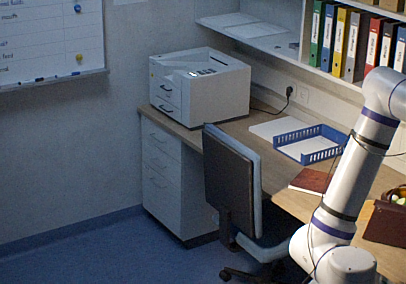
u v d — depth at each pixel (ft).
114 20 12.980
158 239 14.226
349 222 8.079
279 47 12.321
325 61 11.158
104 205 14.322
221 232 11.480
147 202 14.486
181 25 13.822
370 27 10.230
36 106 12.724
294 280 13.106
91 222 14.280
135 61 13.534
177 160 13.081
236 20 13.700
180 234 13.614
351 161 7.932
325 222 8.056
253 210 10.723
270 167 11.659
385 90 7.670
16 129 12.667
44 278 12.954
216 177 11.291
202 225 13.842
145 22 13.354
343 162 8.018
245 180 10.530
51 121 12.996
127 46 13.322
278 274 13.262
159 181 13.851
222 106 13.061
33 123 12.810
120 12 12.990
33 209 13.441
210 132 11.212
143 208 14.893
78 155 13.570
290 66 13.450
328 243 8.068
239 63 13.221
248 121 13.357
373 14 10.525
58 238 13.975
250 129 12.920
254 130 12.831
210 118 13.004
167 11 13.535
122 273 13.158
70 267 13.284
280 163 11.801
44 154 13.156
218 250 13.929
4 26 11.837
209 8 13.956
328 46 11.031
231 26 13.395
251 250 11.273
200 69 13.260
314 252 8.099
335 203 8.038
